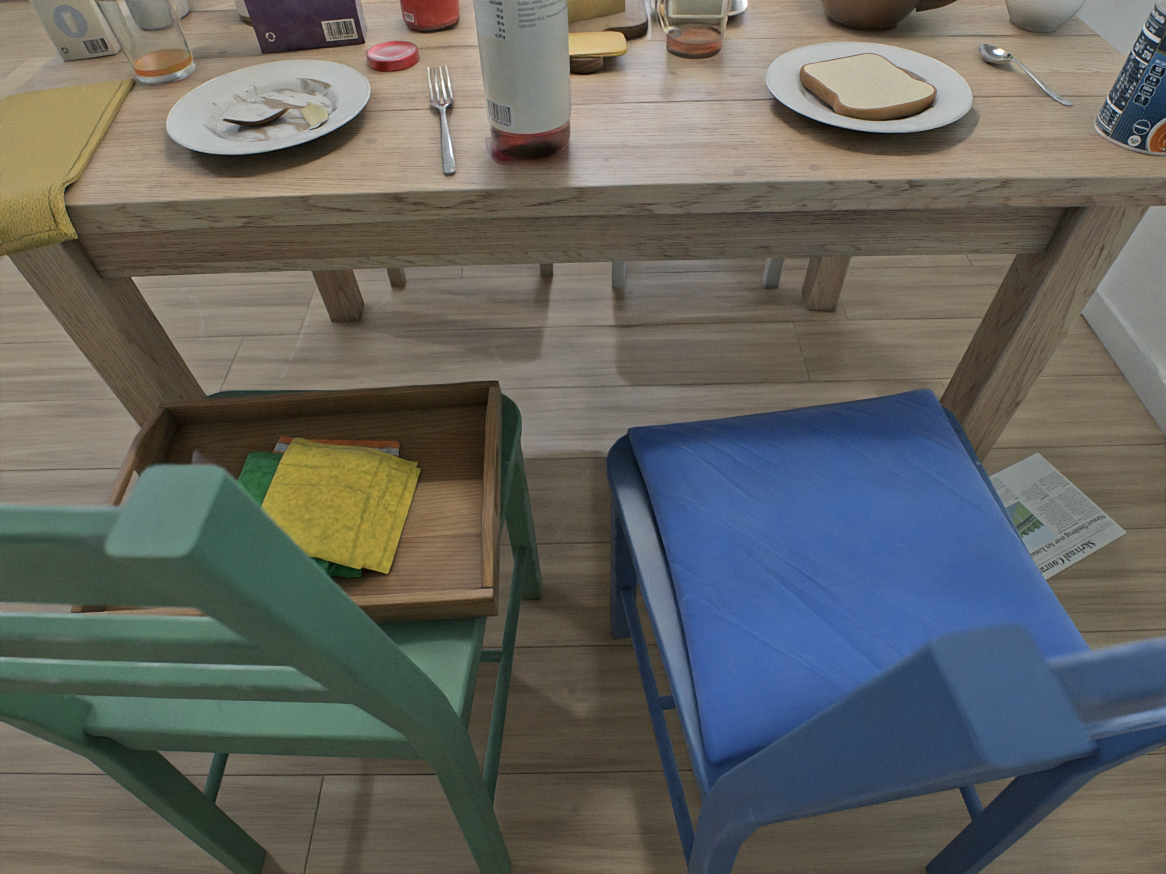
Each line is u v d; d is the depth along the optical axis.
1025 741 0.178
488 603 0.654
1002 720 0.182
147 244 0.742
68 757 1.035
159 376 0.879
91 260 0.757
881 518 0.674
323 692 0.454
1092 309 1.574
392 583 0.691
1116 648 0.207
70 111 0.748
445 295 1.707
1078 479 1.316
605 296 1.690
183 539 0.224
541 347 1.582
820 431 0.749
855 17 0.819
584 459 1.376
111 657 0.387
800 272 1.732
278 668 0.460
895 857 0.930
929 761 0.204
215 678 0.457
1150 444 1.366
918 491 0.694
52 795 1.001
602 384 1.504
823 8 0.856
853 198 0.639
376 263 0.766
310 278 1.765
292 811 0.984
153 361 0.868
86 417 1.480
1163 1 0.606
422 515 0.742
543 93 0.607
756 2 0.903
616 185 0.628
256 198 0.632
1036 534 1.234
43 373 1.570
